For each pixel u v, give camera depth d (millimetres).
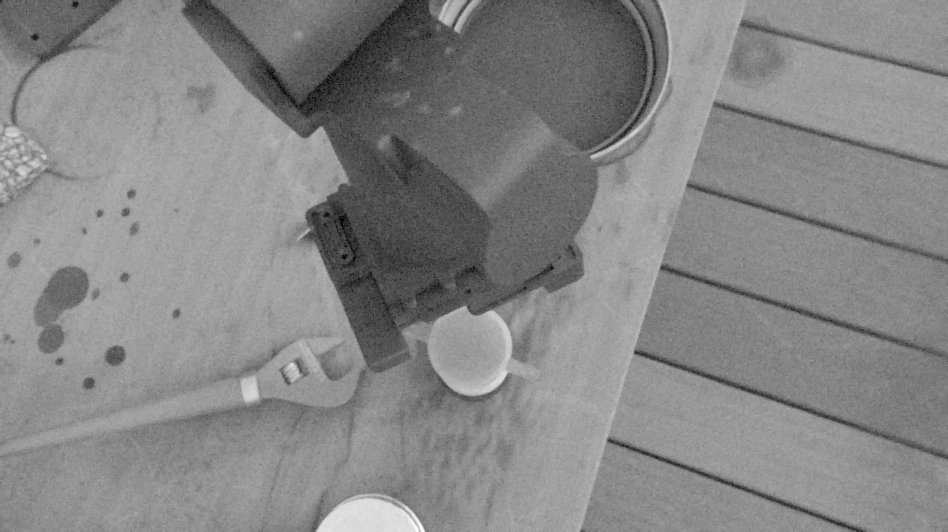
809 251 1506
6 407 698
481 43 735
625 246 704
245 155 729
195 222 720
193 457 686
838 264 1500
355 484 678
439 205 329
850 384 1464
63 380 700
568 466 674
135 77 744
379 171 373
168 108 738
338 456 682
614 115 721
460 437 681
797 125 1549
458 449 680
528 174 307
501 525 668
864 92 1551
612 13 736
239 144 731
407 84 324
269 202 721
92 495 684
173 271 713
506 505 671
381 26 339
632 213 708
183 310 707
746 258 1507
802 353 1475
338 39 305
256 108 736
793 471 1442
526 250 336
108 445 690
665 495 1441
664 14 701
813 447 1448
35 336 707
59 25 743
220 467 684
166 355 701
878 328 1479
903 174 1523
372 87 328
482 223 315
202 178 726
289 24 291
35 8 746
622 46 730
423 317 422
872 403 1457
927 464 1438
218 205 722
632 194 711
